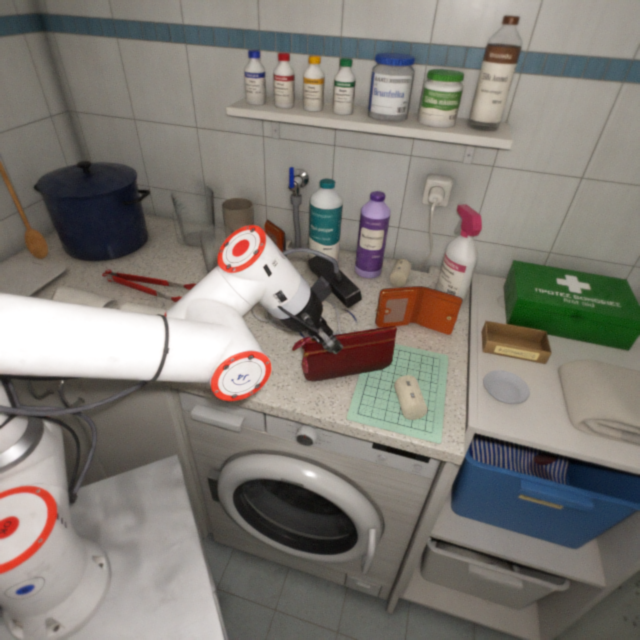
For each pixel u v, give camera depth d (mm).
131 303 1024
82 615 641
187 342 493
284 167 1205
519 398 861
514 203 1086
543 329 1022
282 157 1189
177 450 1101
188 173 1305
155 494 818
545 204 1067
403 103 932
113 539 751
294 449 997
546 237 1114
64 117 1287
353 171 1156
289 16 983
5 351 384
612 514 917
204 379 524
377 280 1183
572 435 802
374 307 1087
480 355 963
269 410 844
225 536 1425
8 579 527
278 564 1447
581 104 926
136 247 1247
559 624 1178
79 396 1079
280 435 973
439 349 973
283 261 624
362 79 1018
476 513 1078
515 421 823
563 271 1092
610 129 937
